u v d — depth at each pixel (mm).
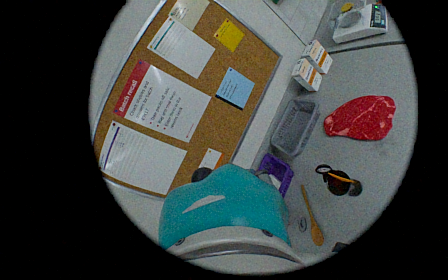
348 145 514
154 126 514
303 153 652
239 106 676
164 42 497
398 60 473
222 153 663
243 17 647
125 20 427
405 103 408
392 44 530
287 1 749
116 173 456
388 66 502
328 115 638
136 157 492
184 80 551
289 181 623
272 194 77
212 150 638
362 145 474
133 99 470
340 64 703
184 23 522
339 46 756
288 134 772
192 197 69
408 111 391
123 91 451
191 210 60
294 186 610
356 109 529
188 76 556
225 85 631
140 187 504
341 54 723
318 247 417
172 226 53
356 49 681
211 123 623
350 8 788
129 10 427
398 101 430
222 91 628
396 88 450
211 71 597
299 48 837
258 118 752
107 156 437
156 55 491
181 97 551
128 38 445
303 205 539
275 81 778
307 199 539
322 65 725
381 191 365
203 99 593
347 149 510
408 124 377
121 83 446
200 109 592
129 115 468
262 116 763
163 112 525
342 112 573
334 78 697
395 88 454
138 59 464
